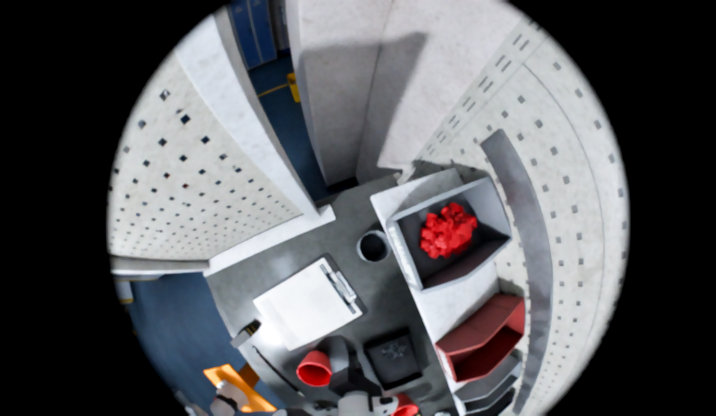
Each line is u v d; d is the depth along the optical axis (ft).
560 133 0.227
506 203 0.657
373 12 0.544
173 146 0.203
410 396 1.319
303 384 1.200
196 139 0.266
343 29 0.700
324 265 1.522
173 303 2.679
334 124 2.097
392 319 1.524
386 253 1.385
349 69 1.235
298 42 0.772
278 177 0.615
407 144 1.614
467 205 0.861
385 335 1.480
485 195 0.707
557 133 0.241
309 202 1.064
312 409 1.092
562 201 0.325
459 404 0.553
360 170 3.704
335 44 0.856
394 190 0.819
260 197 0.854
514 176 0.521
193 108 0.174
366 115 2.160
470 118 0.633
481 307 0.768
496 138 0.526
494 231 0.715
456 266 0.696
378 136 2.143
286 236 1.513
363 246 1.607
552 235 0.409
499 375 0.527
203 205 0.559
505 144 0.496
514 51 0.174
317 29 0.622
